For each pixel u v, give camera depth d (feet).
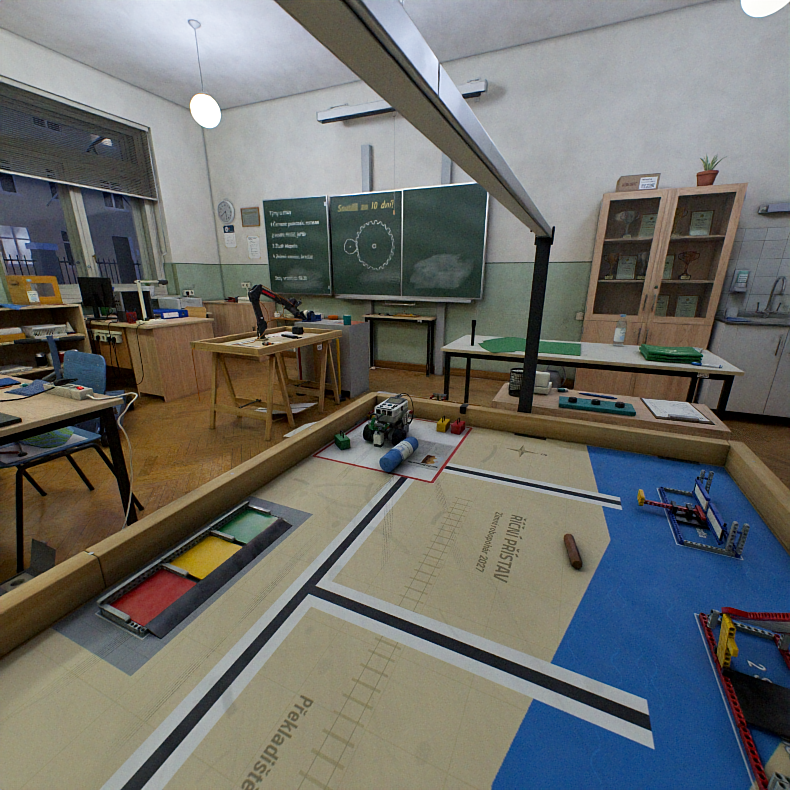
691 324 11.355
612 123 11.989
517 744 1.476
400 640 1.884
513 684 1.688
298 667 1.755
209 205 18.845
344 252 16.453
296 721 1.547
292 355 19.433
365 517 2.831
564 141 12.594
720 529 2.527
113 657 1.803
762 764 1.432
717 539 2.531
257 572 2.308
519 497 3.097
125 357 12.767
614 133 12.033
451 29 11.608
